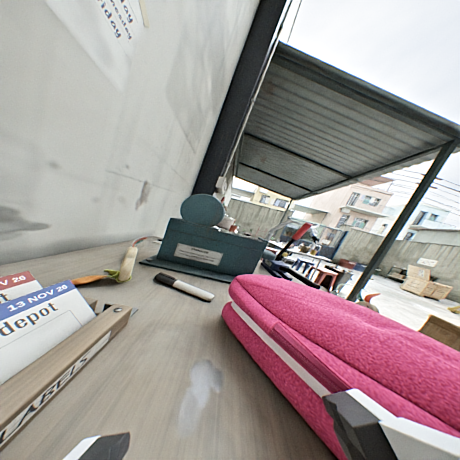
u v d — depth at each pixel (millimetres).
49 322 114
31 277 137
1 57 155
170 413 101
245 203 5855
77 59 209
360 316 133
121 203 399
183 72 425
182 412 103
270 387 134
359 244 6188
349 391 51
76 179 270
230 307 200
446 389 79
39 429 82
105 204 351
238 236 357
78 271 242
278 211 5918
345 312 140
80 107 234
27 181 210
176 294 245
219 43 546
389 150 1371
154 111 381
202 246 361
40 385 82
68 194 267
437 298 3682
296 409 114
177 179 664
